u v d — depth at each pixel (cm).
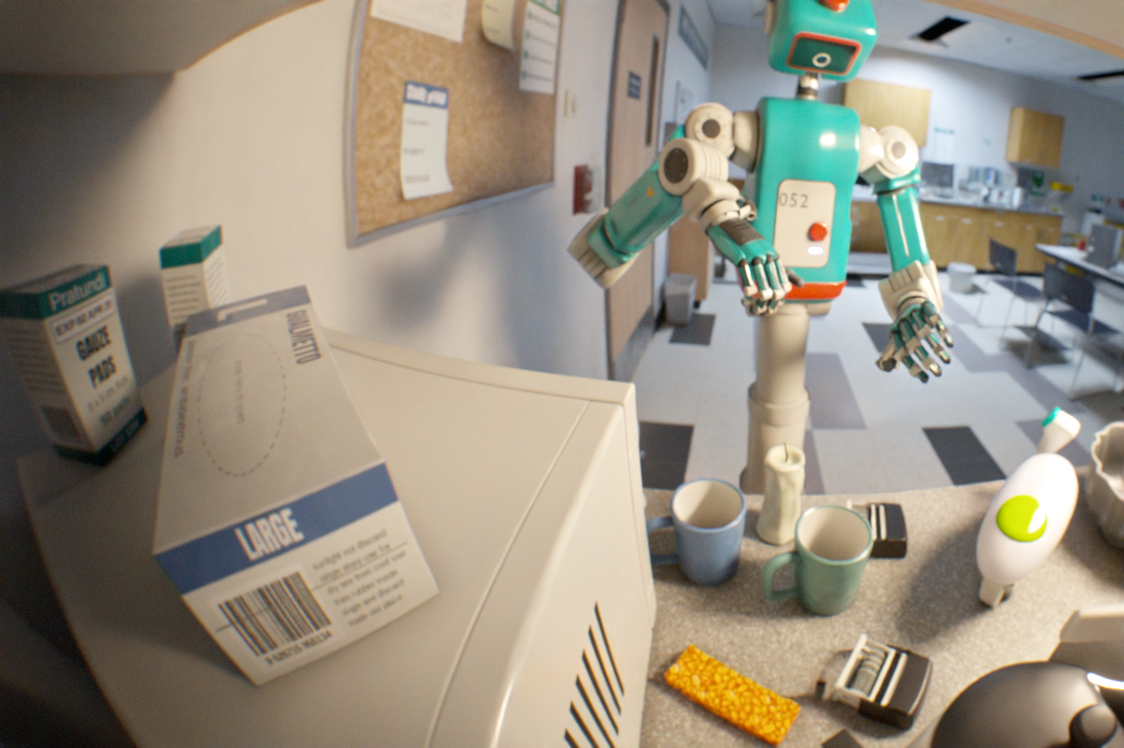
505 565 14.1
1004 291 516.6
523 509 17.5
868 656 32.9
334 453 9.0
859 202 532.1
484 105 84.8
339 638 5.8
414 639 8.6
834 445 213.0
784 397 77.0
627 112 204.0
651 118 257.0
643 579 32.0
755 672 32.0
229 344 9.3
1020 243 577.9
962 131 598.7
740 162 68.5
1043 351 346.8
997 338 369.8
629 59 195.8
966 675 32.1
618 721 18.8
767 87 552.2
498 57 87.4
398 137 57.4
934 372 36.8
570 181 144.9
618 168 198.9
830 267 72.1
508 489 18.4
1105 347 362.0
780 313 73.8
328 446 9.1
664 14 252.8
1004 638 36.0
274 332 12.7
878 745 25.3
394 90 54.4
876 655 33.0
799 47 61.0
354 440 10.0
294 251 35.4
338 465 8.6
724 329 334.9
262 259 28.7
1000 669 16.4
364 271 51.7
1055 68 516.1
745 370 277.9
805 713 28.3
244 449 5.8
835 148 66.7
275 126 29.5
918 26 450.2
